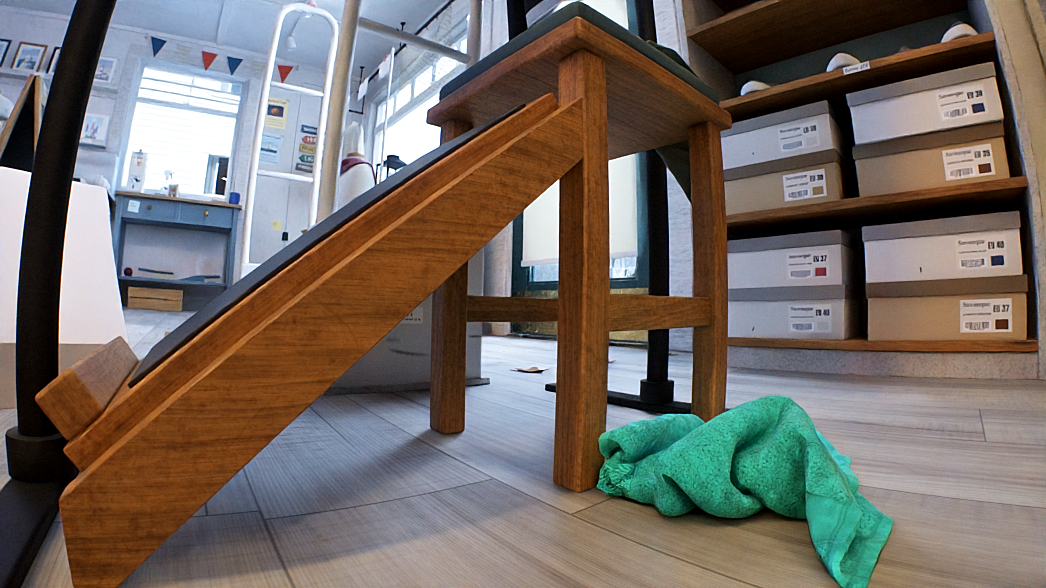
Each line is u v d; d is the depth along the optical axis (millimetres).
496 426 522
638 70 391
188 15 2908
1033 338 547
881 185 787
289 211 3767
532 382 846
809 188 906
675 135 540
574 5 359
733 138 1069
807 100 972
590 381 334
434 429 492
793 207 924
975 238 627
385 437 453
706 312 462
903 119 739
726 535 240
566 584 201
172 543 193
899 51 937
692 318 443
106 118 2809
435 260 263
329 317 223
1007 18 712
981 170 622
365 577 198
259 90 3609
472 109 491
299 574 191
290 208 3774
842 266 857
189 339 202
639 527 262
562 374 346
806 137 918
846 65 838
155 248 3055
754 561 205
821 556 187
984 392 495
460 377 497
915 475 276
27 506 163
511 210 300
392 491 314
